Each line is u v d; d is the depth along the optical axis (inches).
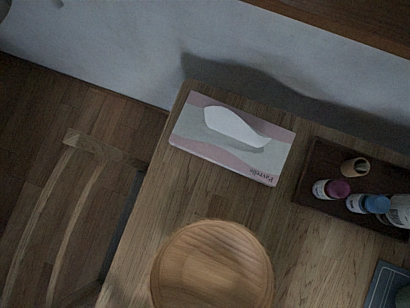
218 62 26.03
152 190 23.57
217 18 19.57
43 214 20.21
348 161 22.61
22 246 19.45
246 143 22.42
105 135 53.09
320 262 22.95
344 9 14.69
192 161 23.89
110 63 37.27
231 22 19.44
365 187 23.49
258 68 24.42
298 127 24.32
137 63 33.74
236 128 20.60
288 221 23.34
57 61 45.75
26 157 52.46
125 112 53.66
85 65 42.30
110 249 33.64
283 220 23.34
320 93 24.70
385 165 23.59
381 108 23.30
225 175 23.77
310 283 22.74
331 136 24.25
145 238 23.08
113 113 53.62
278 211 23.43
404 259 23.02
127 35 27.25
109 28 27.13
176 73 32.44
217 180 23.71
